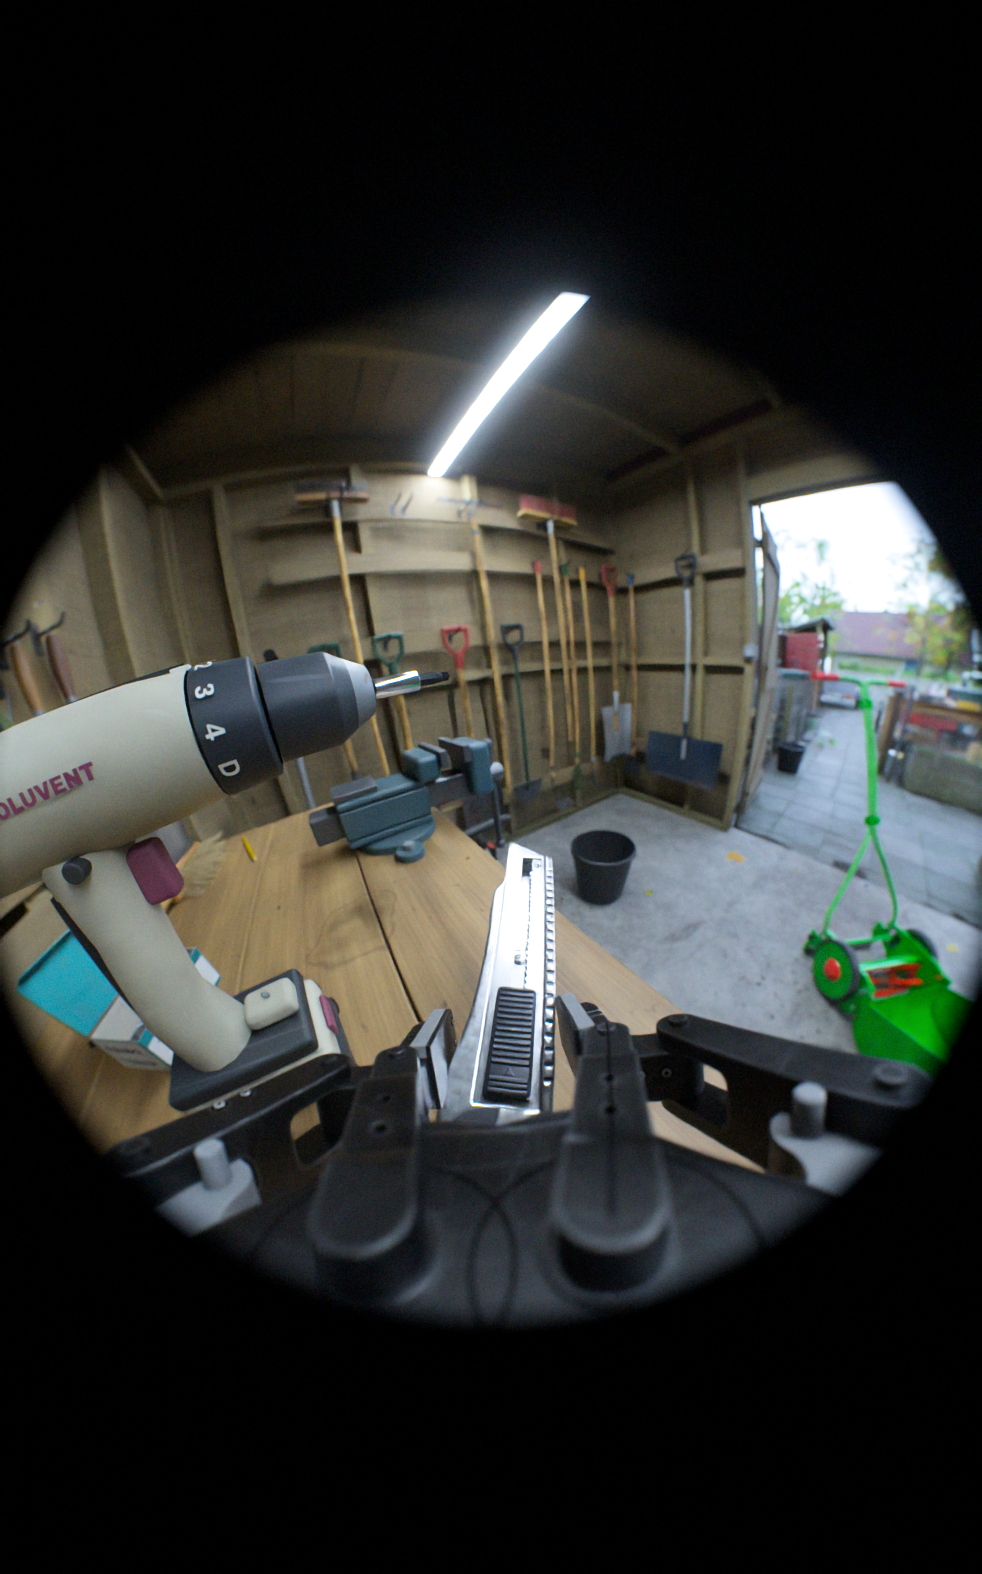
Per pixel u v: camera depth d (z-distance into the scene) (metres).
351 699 0.115
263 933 0.287
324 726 0.111
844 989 0.628
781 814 1.846
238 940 0.277
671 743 1.870
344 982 0.229
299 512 0.873
